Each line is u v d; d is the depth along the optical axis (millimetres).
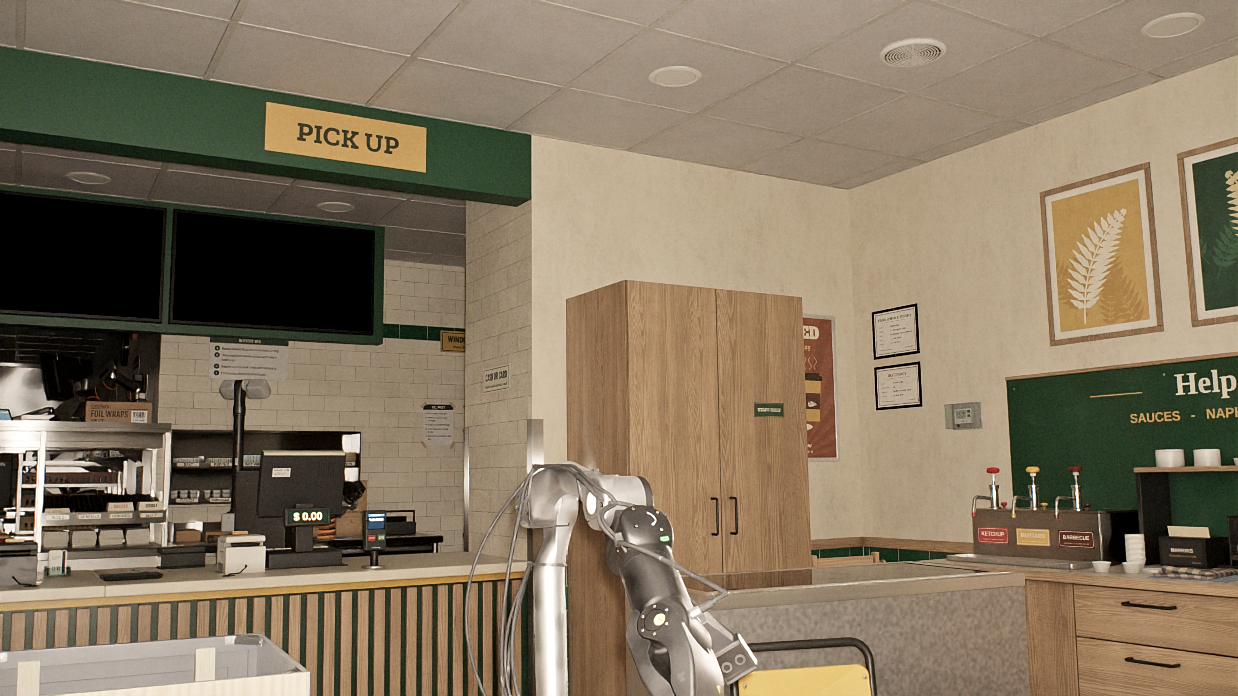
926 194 4941
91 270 5167
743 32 3462
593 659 4077
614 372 4051
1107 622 3349
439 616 4034
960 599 3299
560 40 3505
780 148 4712
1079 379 4149
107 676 2391
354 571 3870
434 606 4047
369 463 6752
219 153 3776
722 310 4227
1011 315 4479
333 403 6675
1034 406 4329
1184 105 3838
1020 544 3953
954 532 4687
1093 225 4147
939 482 4780
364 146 4065
